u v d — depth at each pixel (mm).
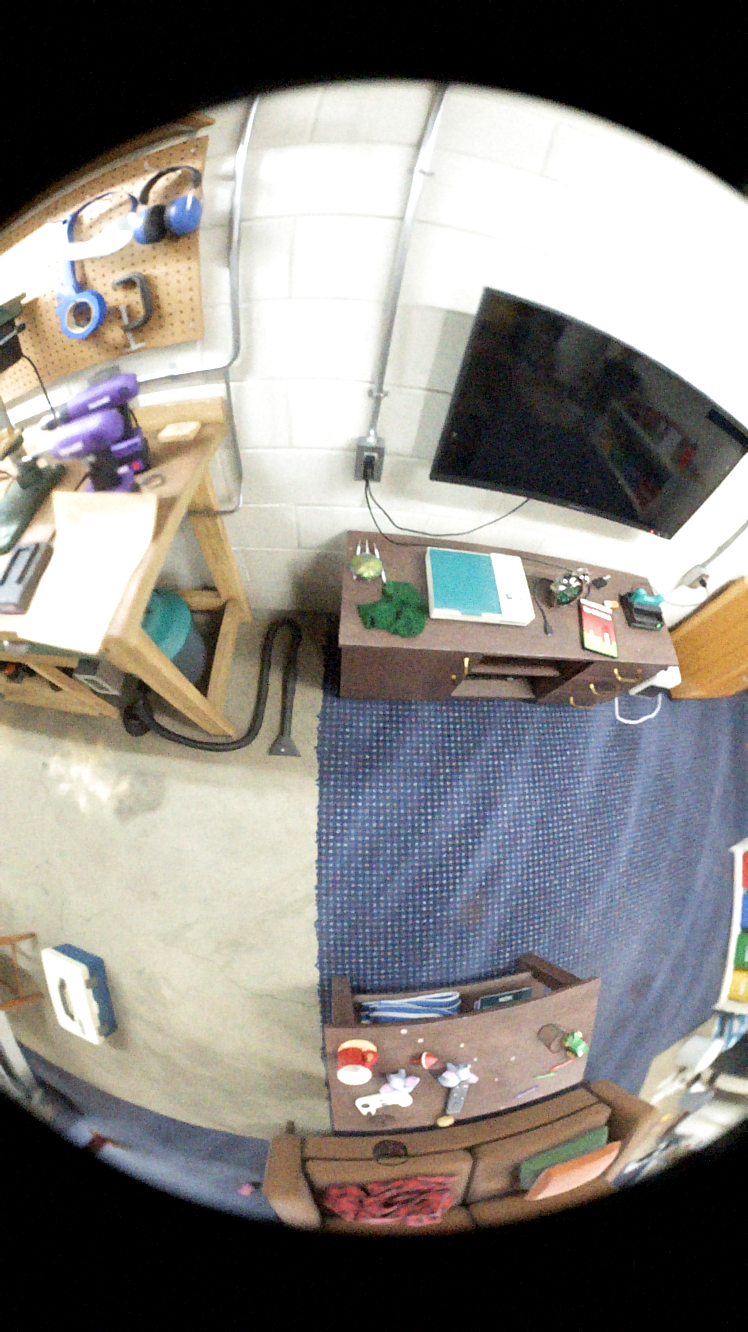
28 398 431
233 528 1048
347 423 743
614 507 828
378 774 1272
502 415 626
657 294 319
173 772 1153
